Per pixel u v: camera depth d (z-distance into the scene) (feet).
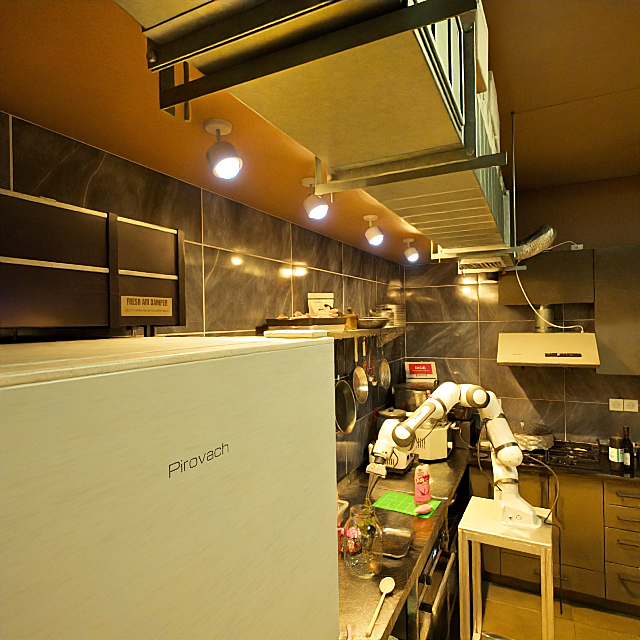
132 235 3.278
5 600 1.004
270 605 1.987
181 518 1.502
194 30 1.625
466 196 3.945
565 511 8.984
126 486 1.304
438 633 7.074
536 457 9.615
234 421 1.774
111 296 3.087
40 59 2.482
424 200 4.052
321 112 2.296
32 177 3.243
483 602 9.157
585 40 5.079
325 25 1.618
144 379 1.370
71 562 1.147
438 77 2.055
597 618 8.608
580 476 8.760
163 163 4.136
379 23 1.555
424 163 2.923
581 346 9.304
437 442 9.659
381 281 10.591
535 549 6.176
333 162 3.029
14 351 1.809
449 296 11.889
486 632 7.665
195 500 1.565
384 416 9.073
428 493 7.504
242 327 5.535
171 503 1.462
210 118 3.240
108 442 1.252
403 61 1.855
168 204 4.448
